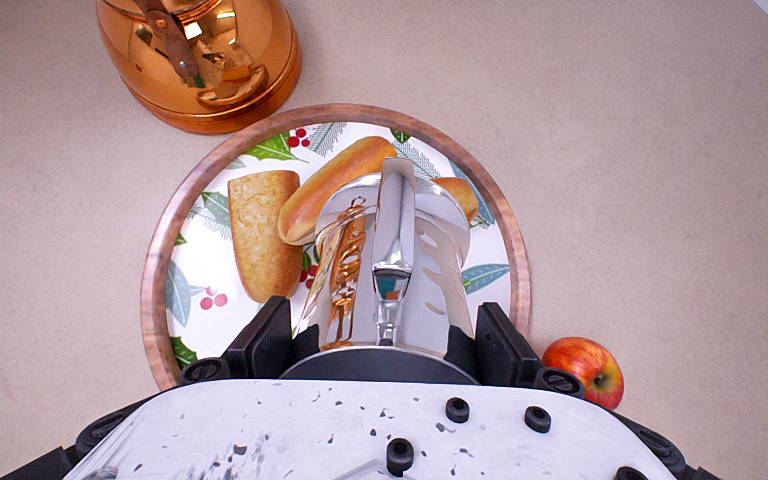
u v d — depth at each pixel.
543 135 0.391
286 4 0.412
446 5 0.428
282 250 0.287
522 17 0.431
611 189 0.379
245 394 0.062
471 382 0.145
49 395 0.294
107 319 0.312
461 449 0.051
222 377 0.087
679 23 0.446
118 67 0.307
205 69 0.296
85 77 0.371
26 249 0.323
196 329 0.305
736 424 0.326
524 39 0.423
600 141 0.394
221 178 0.341
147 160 0.352
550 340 0.334
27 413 0.290
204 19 0.279
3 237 0.324
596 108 0.405
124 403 0.297
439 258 0.157
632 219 0.372
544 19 0.433
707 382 0.334
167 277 0.314
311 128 0.361
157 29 0.263
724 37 0.445
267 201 0.293
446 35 0.417
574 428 0.057
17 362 0.299
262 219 0.290
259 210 0.291
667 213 0.377
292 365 0.111
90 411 0.294
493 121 0.391
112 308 0.315
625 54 0.428
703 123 0.409
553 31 0.429
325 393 0.063
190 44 0.282
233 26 0.291
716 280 0.361
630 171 0.387
